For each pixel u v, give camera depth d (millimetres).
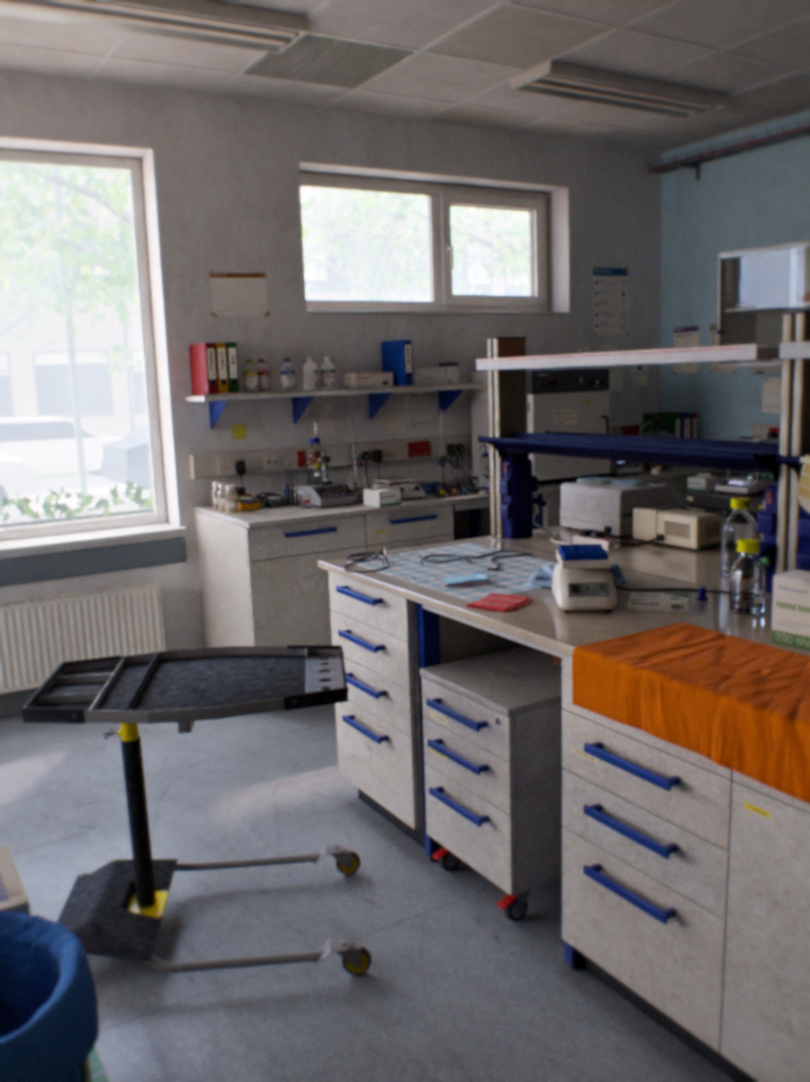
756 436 5383
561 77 4298
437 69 4244
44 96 4107
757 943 1768
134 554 4574
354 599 3066
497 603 2463
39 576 4355
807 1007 1681
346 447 5063
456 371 5249
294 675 2511
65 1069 1279
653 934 2018
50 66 3975
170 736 4058
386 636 2907
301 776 3602
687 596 2393
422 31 3759
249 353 4767
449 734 2683
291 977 2374
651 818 1983
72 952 1414
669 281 6102
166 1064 2072
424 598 2605
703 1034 1920
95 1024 1357
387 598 2872
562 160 5622
